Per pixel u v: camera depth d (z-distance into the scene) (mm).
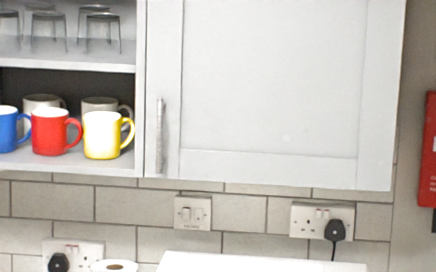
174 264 2663
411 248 2769
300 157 2388
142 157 2426
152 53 2361
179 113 2390
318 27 2316
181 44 2349
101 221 2837
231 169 2412
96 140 2482
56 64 2402
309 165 2391
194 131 2406
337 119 2365
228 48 2349
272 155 2394
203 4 2329
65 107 2711
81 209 2834
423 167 2666
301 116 2372
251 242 2809
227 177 2418
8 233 2874
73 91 2716
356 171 2385
